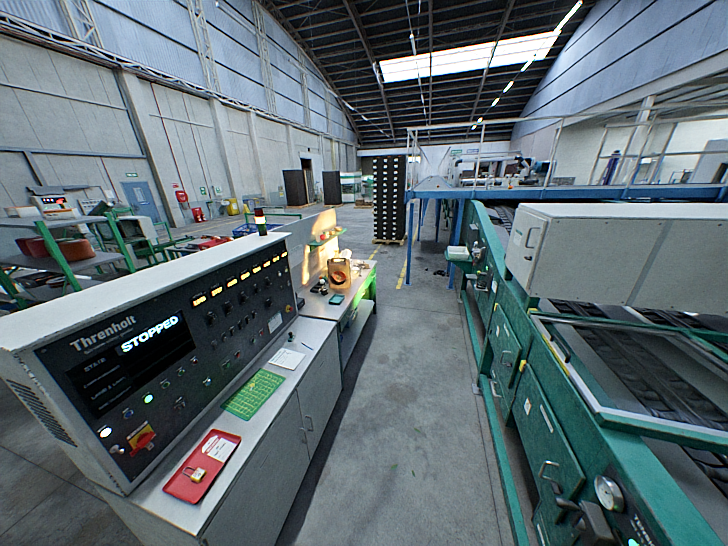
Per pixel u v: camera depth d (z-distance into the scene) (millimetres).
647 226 1056
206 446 1091
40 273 3106
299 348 1700
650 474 636
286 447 1368
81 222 2124
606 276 1175
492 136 30184
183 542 933
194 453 1060
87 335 776
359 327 3010
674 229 1034
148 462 990
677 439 694
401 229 7058
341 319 2123
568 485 840
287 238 2211
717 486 692
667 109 15144
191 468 1003
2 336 665
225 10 6537
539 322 1222
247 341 1489
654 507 575
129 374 892
